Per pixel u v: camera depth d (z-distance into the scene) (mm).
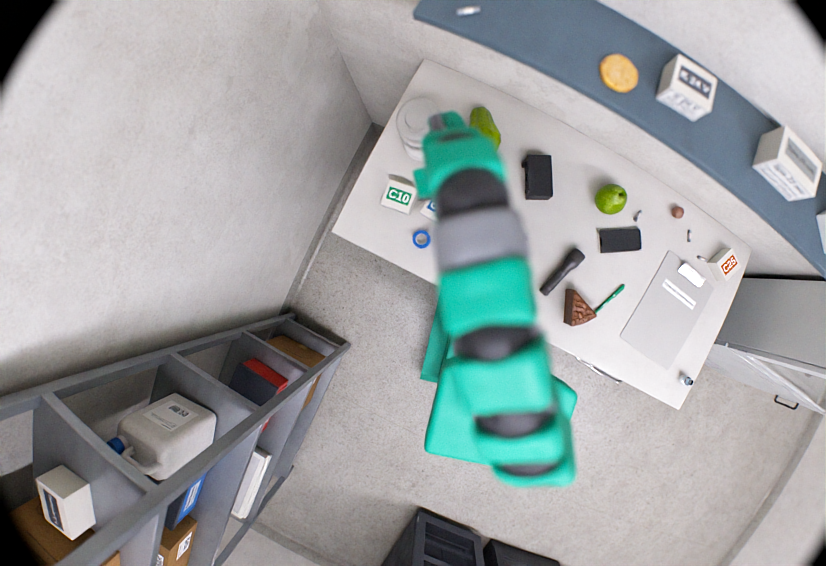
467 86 895
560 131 890
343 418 1897
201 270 972
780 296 840
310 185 1413
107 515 483
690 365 912
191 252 889
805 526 1365
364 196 931
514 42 465
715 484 1807
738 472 1793
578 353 929
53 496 411
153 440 674
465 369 275
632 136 772
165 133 609
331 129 1324
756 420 1763
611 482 1842
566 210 905
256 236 1200
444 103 902
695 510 1827
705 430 1788
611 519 1859
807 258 467
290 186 1258
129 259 672
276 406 958
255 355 1315
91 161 471
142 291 756
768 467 1777
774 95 395
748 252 877
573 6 454
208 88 653
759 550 1589
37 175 377
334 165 1536
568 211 904
